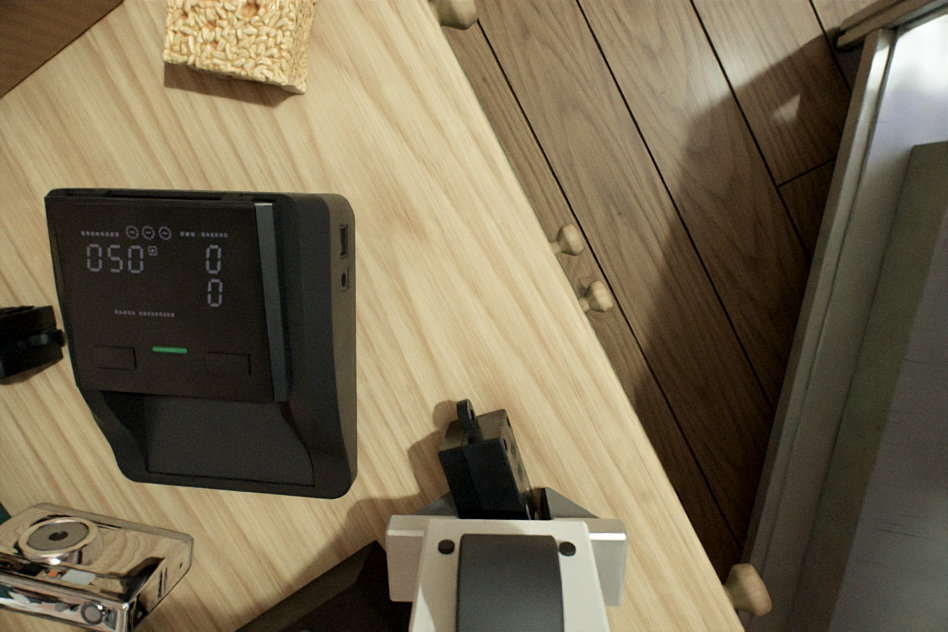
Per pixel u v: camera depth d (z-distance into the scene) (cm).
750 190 97.3
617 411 28.0
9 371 27.9
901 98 79.0
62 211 22.9
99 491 32.4
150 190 23.6
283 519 31.3
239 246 22.4
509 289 27.6
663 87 96.2
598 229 101.5
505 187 26.9
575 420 28.4
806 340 87.0
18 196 29.9
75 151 29.1
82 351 24.5
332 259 24.5
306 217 23.1
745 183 97.2
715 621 29.3
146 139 28.6
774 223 97.8
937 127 79.1
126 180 29.0
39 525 30.4
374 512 30.5
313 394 25.0
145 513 32.3
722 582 109.8
